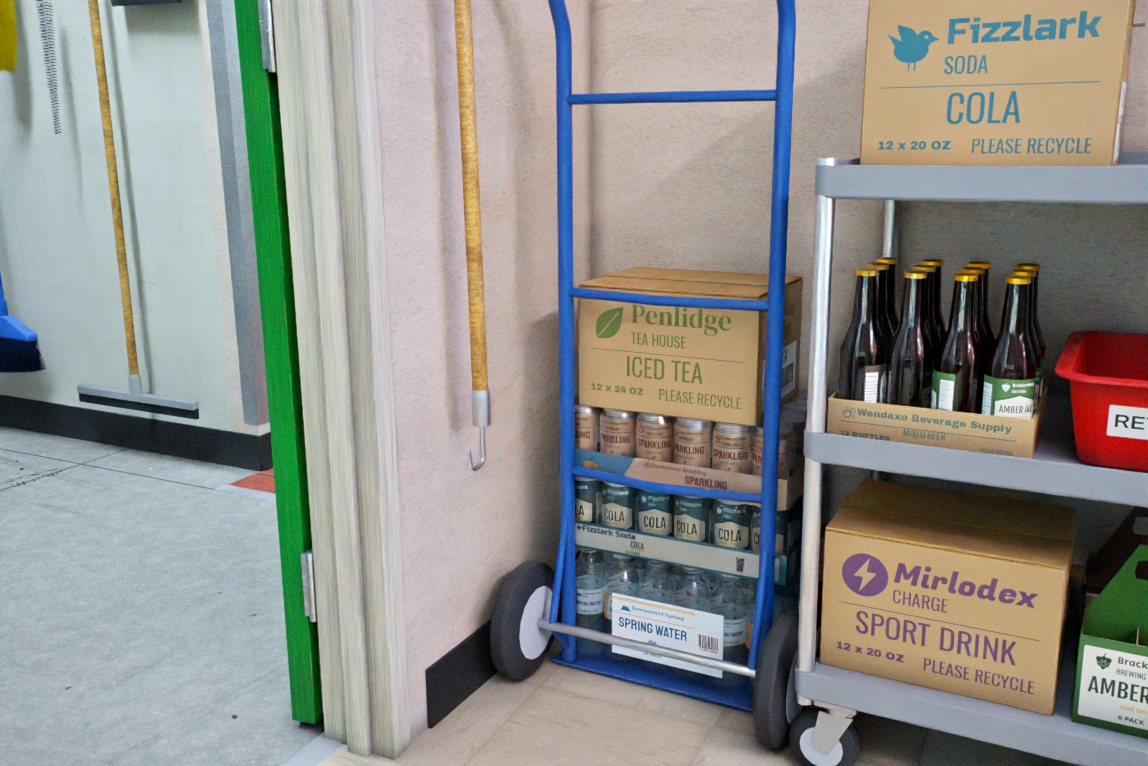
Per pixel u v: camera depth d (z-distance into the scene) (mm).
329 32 1401
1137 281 1650
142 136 2906
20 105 3095
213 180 2825
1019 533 1515
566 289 1739
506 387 1825
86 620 2100
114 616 2114
